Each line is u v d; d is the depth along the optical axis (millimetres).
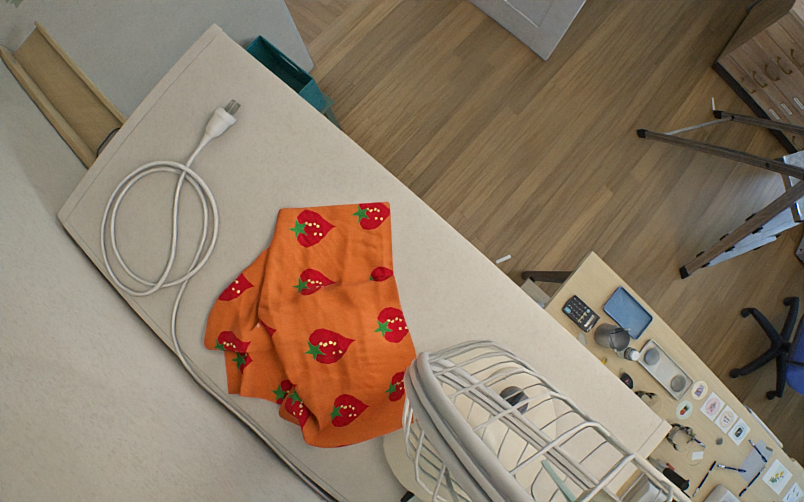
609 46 2327
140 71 1310
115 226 483
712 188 2295
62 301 388
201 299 480
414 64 2322
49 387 289
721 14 2340
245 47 1704
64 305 386
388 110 2311
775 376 2250
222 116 460
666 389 1373
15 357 279
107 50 1123
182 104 488
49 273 402
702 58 2327
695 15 2338
